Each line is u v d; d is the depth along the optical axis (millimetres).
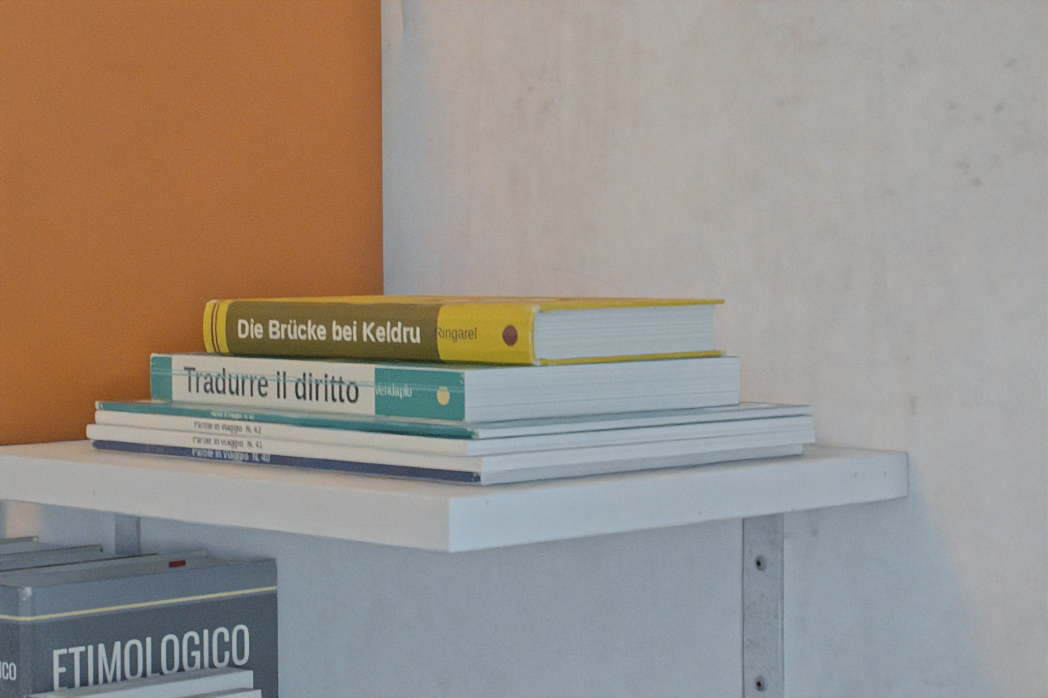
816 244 1269
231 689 1461
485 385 1107
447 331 1151
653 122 1343
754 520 1297
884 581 1245
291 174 1425
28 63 1304
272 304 1229
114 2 1340
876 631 1250
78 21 1325
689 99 1325
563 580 1400
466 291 1448
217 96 1388
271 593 1540
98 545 1657
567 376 1139
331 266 1446
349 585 1527
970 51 1201
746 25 1297
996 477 1197
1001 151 1190
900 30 1229
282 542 1570
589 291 1380
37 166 1309
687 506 1120
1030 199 1180
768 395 1294
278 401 1199
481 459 1056
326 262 1444
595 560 1383
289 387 1192
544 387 1130
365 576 1516
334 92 1445
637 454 1121
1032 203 1179
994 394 1197
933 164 1218
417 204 1475
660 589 1350
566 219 1390
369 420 1122
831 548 1268
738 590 1312
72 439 1328
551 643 1408
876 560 1248
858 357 1253
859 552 1256
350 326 1191
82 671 1445
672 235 1336
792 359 1282
